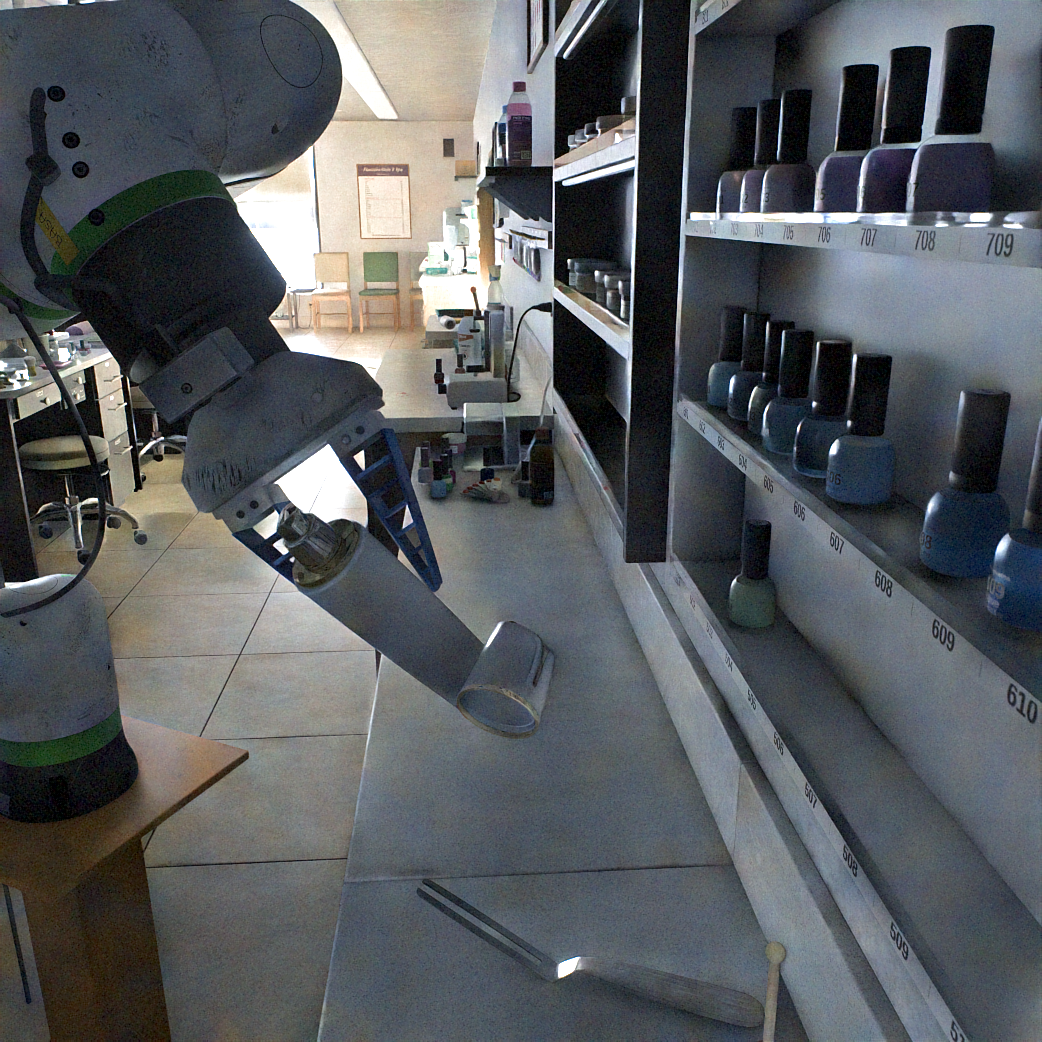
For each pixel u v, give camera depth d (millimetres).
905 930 385
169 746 1206
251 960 1838
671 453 776
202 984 1781
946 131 379
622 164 895
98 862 995
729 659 618
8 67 466
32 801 1052
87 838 1029
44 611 1021
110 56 487
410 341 10695
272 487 528
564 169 1279
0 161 477
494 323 2346
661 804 908
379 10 5163
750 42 676
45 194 472
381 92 8224
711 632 662
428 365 3072
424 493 1920
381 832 869
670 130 762
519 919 762
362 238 11763
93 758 1075
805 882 652
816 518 460
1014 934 383
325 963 1830
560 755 991
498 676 497
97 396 4300
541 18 2483
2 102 467
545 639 1261
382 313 11672
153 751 1195
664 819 886
